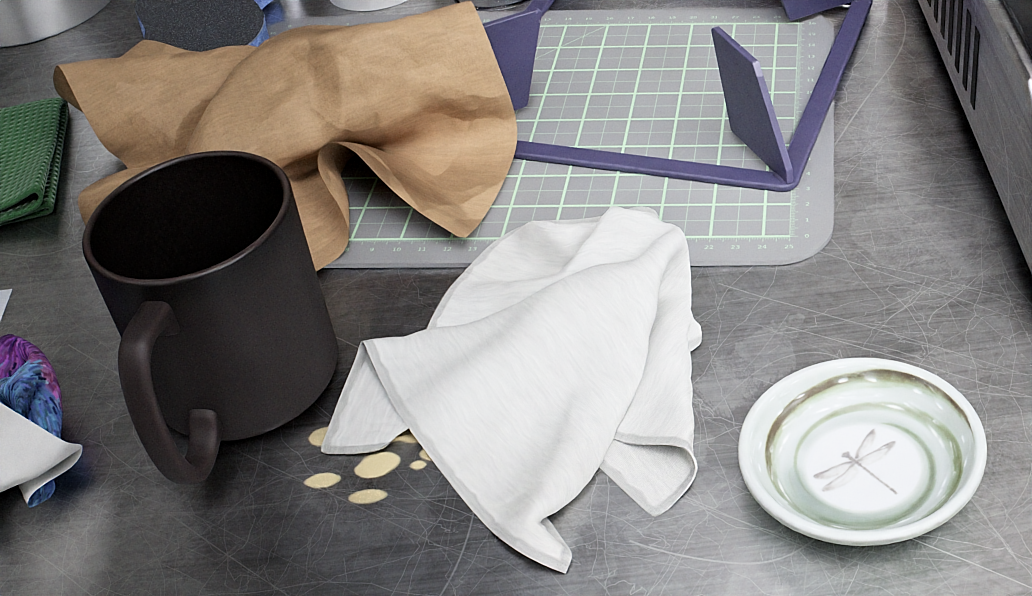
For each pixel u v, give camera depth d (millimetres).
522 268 627
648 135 715
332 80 649
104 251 505
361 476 528
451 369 560
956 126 740
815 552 514
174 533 497
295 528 504
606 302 572
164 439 473
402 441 544
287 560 492
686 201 672
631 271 578
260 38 735
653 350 579
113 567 481
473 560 500
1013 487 544
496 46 691
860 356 598
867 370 563
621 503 527
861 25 805
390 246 635
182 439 535
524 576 496
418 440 539
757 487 507
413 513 515
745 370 588
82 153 688
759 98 669
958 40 716
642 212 622
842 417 557
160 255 544
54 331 579
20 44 774
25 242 627
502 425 547
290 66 652
